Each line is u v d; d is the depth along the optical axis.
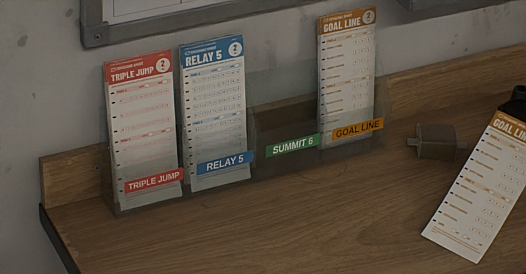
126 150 1.538
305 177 1.644
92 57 1.492
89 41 1.452
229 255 1.510
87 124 1.542
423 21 1.709
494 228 1.536
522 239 1.561
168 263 1.492
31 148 1.523
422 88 1.752
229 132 1.597
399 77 1.722
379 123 1.675
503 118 1.588
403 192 1.628
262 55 1.611
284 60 1.633
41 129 1.514
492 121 1.591
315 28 1.628
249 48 1.595
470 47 1.779
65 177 1.548
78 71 1.494
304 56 1.645
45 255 1.625
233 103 1.584
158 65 1.514
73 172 1.549
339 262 1.510
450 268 1.510
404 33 1.705
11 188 1.541
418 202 1.613
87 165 1.554
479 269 1.511
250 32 1.582
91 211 1.563
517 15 1.788
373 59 1.663
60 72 1.482
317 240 1.541
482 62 1.780
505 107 1.605
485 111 1.792
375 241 1.545
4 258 1.596
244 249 1.520
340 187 1.630
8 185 1.536
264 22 1.584
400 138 1.727
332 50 1.626
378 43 1.693
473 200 1.558
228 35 1.549
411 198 1.619
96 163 1.558
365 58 1.656
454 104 1.800
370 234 1.555
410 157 1.692
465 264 1.517
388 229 1.565
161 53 1.511
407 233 1.560
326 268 1.499
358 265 1.507
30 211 1.574
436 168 1.674
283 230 1.553
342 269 1.499
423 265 1.512
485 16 1.759
